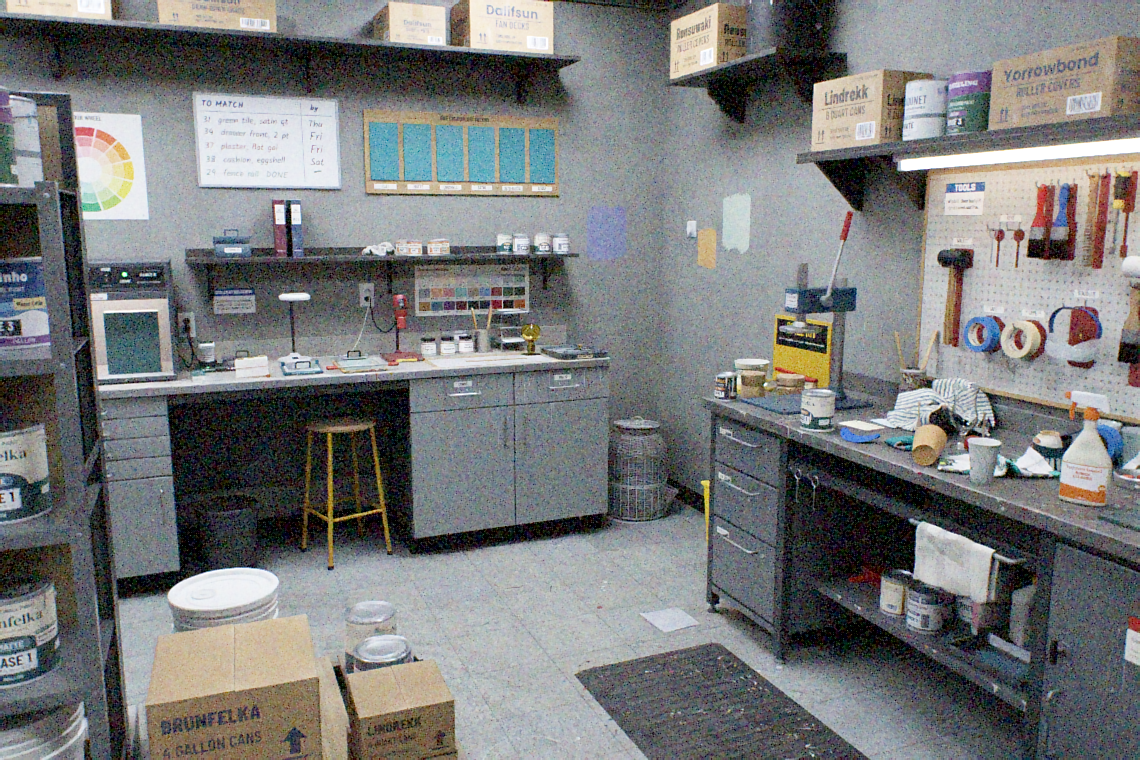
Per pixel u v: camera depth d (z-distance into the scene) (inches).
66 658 81.79
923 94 116.26
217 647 84.78
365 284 176.90
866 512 127.85
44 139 82.78
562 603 146.36
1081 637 81.18
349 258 165.55
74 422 73.05
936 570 94.10
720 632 135.91
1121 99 91.84
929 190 125.73
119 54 155.16
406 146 175.22
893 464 100.42
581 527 180.93
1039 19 109.21
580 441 174.64
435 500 165.17
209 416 167.99
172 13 146.00
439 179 178.66
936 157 114.14
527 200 187.10
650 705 114.50
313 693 79.37
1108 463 83.67
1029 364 112.44
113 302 157.57
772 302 163.65
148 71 157.21
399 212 177.45
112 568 89.84
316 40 154.37
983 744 106.75
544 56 170.04
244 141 164.47
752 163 166.65
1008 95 103.10
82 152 155.16
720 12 151.74
